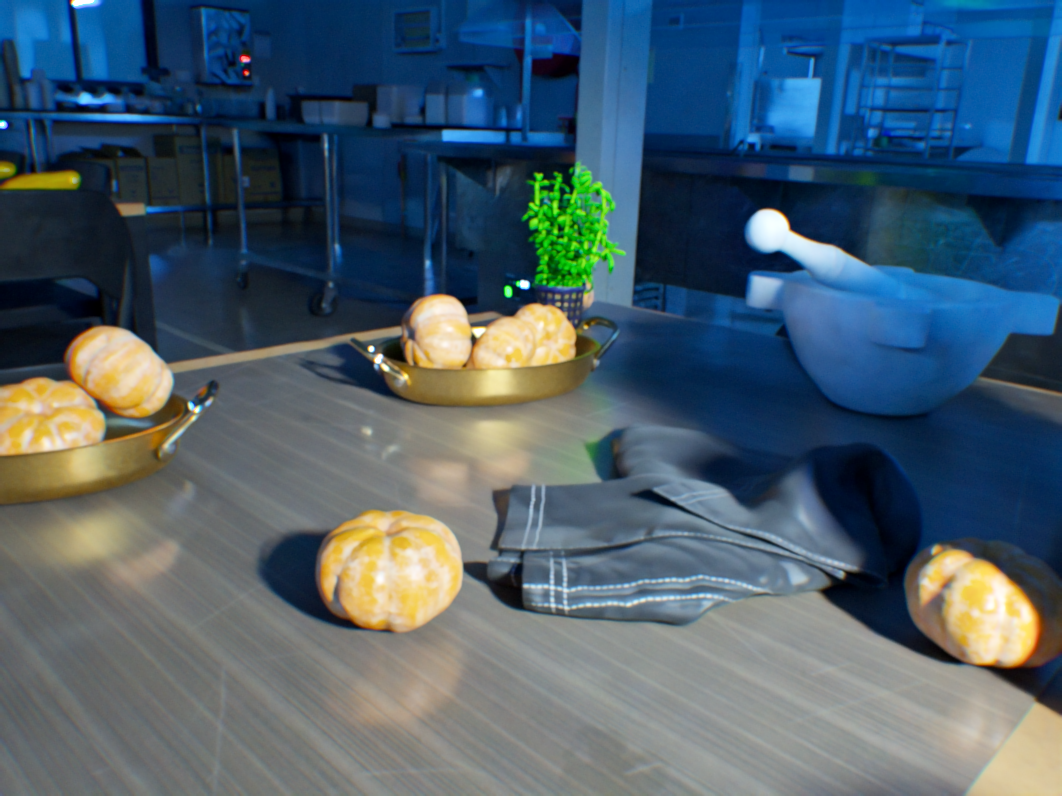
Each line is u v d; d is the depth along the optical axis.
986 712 0.324
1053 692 0.338
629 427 0.579
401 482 0.511
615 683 0.333
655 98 5.524
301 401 0.650
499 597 0.391
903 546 0.426
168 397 0.528
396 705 0.316
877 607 0.393
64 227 1.643
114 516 0.456
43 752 0.287
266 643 0.351
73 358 0.497
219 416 0.612
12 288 2.482
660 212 2.905
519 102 6.328
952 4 6.896
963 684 0.340
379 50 7.306
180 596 0.383
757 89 8.194
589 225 0.832
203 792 0.273
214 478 0.508
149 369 0.506
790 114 8.094
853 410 0.674
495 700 0.321
